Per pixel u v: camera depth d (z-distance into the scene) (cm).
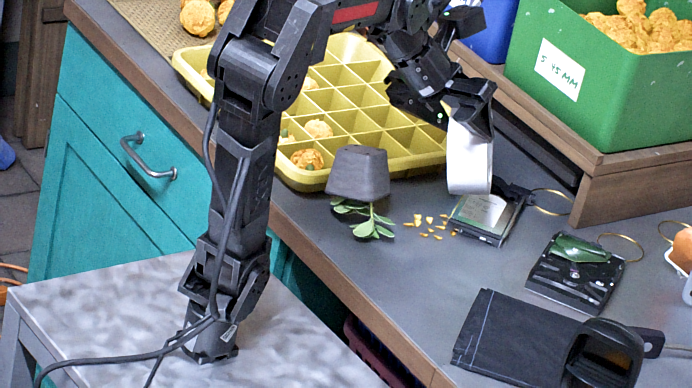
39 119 369.9
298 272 220.3
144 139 241.6
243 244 182.2
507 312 204.6
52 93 369.2
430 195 225.9
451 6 244.5
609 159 224.0
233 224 179.3
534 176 237.4
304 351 195.4
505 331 200.9
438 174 231.4
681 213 238.1
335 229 212.9
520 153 242.4
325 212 215.9
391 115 237.2
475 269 212.4
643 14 250.3
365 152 211.3
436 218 221.1
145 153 241.8
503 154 240.9
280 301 203.1
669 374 201.8
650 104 223.9
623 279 218.6
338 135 228.4
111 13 251.0
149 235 244.0
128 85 243.4
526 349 198.6
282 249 217.8
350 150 211.6
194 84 229.9
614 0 245.1
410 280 206.8
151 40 245.1
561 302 209.4
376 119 236.9
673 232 232.7
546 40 229.1
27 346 191.0
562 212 230.3
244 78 169.3
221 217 181.1
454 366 193.2
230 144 174.8
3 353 195.9
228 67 170.0
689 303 216.2
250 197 178.3
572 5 240.3
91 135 254.6
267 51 169.6
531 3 230.5
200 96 231.7
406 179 228.1
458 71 200.0
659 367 202.6
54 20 360.5
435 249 214.3
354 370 194.5
